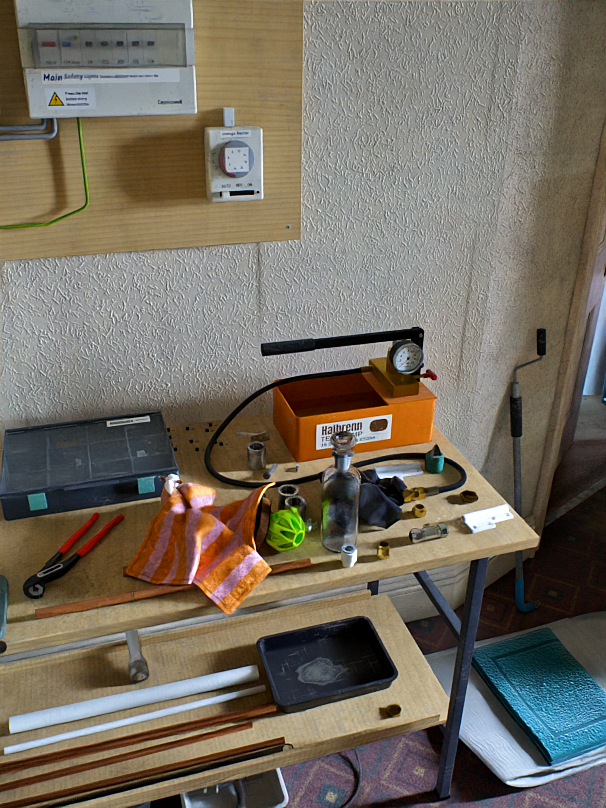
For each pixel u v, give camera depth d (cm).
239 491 150.2
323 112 154.9
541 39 165.2
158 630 202.6
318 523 141.0
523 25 159.5
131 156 145.8
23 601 120.8
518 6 157.2
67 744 162.0
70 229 148.5
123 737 161.4
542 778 181.7
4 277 150.3
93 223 149.3
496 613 234.5
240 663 183.8
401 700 174.3
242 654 186.4
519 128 171.6
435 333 188.1
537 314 207.1
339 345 160.2
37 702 171.9
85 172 143.2
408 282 179.2
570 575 251.1
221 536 127.7
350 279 174.1
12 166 140.1
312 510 144.7
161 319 164.5
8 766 154.5
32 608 119.4
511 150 172.6
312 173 160.1
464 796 178.2
